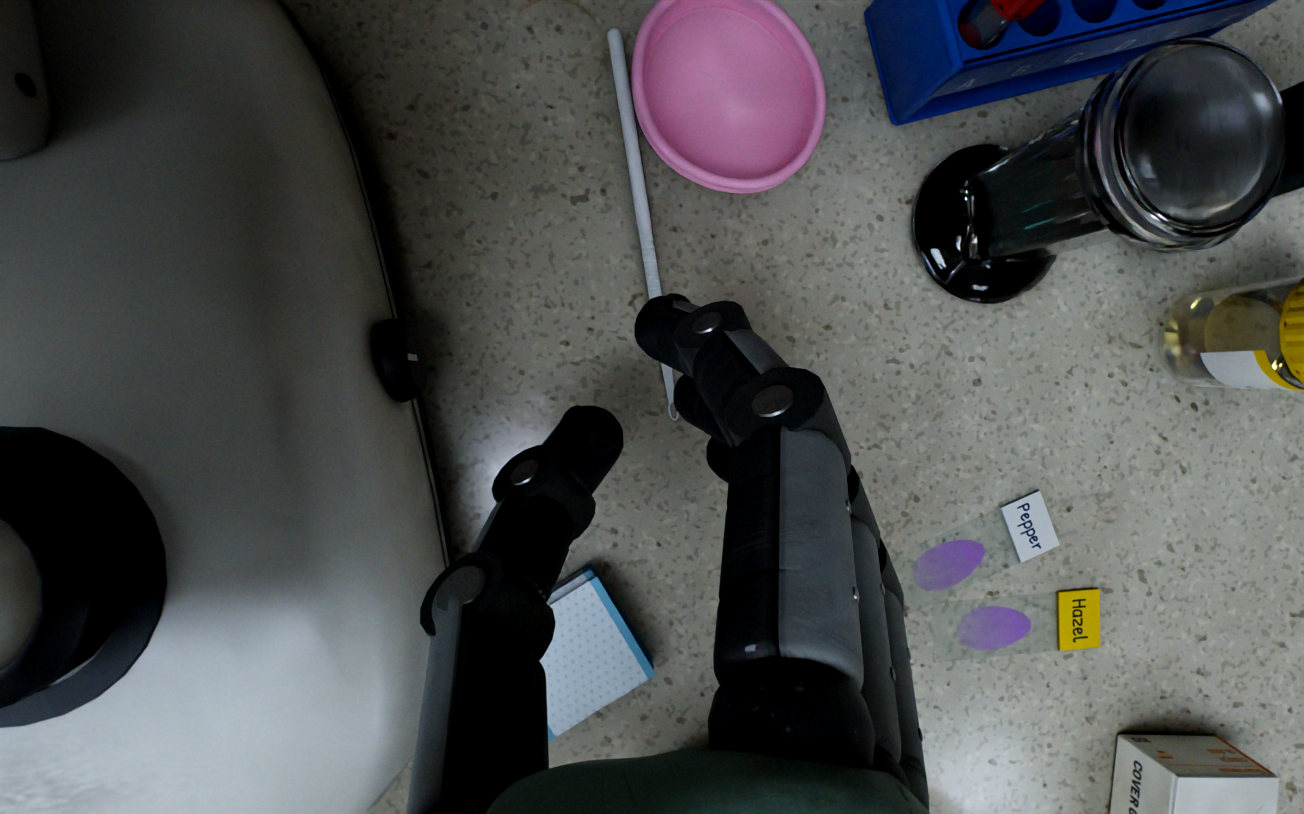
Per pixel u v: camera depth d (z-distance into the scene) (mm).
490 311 249
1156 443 283
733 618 81
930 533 273
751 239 259
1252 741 295
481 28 244
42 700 171
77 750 175
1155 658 287
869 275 266
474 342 249
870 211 265
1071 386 278
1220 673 291
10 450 168
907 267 267
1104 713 285
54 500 160
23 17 161
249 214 177
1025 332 274
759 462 98
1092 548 282
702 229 257
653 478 258
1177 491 285
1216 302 259
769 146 250
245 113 177
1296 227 287
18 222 167
